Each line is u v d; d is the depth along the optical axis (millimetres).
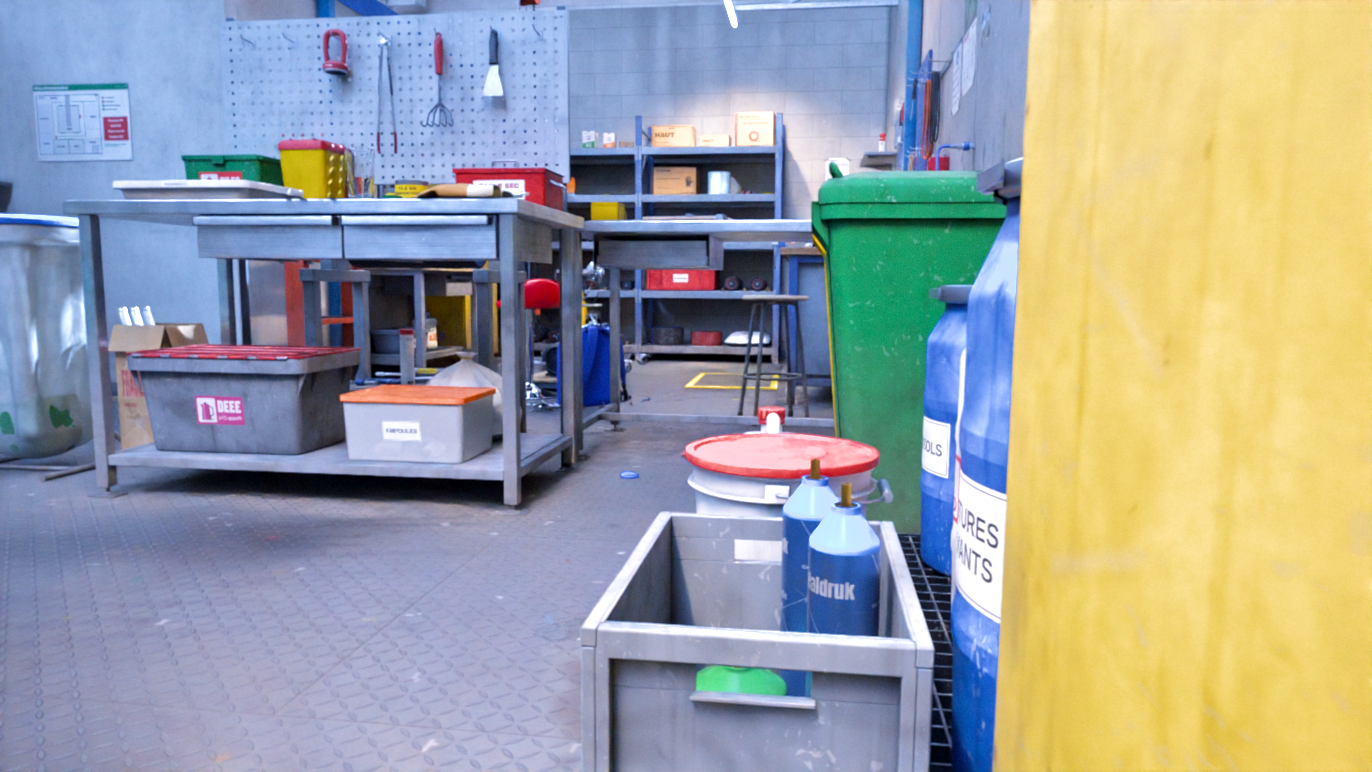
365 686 1462
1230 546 279
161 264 5004
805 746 764
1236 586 274
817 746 763
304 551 2193
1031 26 561
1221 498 286
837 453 1337
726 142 7603
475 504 2675
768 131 7521
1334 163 228
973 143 3346
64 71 4951
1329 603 225
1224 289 287
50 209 5059
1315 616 231
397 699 1417
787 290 8106
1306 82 242
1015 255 776
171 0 4818
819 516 1013
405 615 1776
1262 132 265
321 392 2820
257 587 1932
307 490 2838
